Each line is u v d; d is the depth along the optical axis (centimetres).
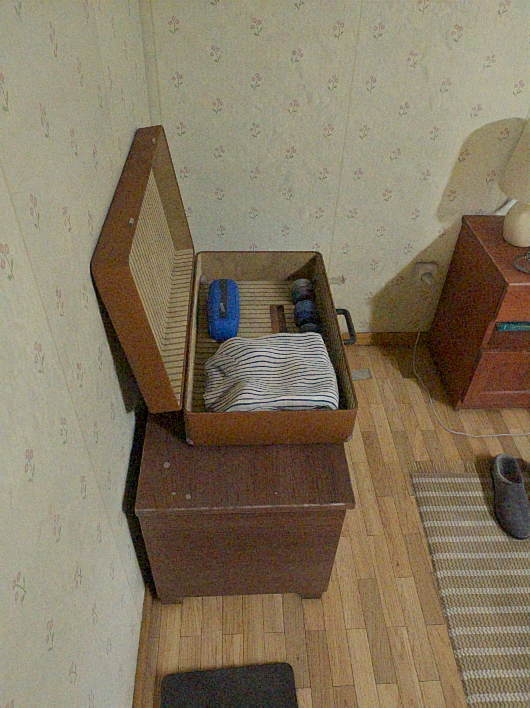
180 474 110.1
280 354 123.2
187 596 132.0
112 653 97.2
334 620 134.4
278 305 152.0
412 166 165.6
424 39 142.1
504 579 143.1
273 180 166.2
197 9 134.7
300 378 117.8
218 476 110.1
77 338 78.5
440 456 173.5
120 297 88.4
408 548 149.5
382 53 143.8
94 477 86.9
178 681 120.9
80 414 79.5
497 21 140.0
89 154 86.0
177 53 141.2
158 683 122.6
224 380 120.6
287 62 144.1
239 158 161.0
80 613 77.7
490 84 150.6
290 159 162.1
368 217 176.5
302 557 121.9
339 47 142.3
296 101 151.0
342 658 127.9
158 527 110.1
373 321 206.2
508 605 137.9
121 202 99.8
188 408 114.4
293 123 155.0
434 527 154.0
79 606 77.3
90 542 83.9
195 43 139.8
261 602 137.1
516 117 157.1
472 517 156.8
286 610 135.8
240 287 158.3
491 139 161.2
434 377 200.7
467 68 147.4
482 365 170.1
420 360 207.4
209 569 123.3
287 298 155.1
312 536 115.9
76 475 77.0
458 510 158.4
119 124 109.4
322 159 162.6
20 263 57.6
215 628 132.0
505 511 153.6
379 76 147.7
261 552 119.3
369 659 127.9
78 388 78.7
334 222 177.1
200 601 136.8
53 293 68.1
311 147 160.0
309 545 118.4
